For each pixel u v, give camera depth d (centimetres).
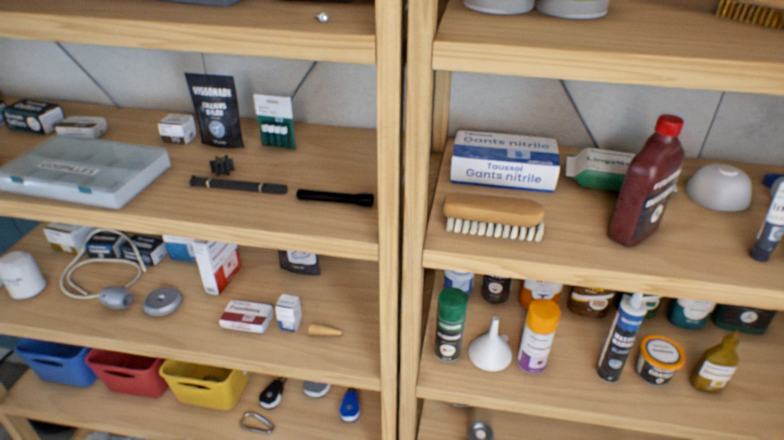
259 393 156.7
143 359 165.6
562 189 108.6
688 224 99.3
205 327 127.0
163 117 133.4
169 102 137.9
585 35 73.7
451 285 132.3
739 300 87.0
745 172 115.5
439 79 115.5
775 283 86.2
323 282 140.5
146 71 133.7
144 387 150.6
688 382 116.2
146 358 165.9
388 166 83.3
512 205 93.5
